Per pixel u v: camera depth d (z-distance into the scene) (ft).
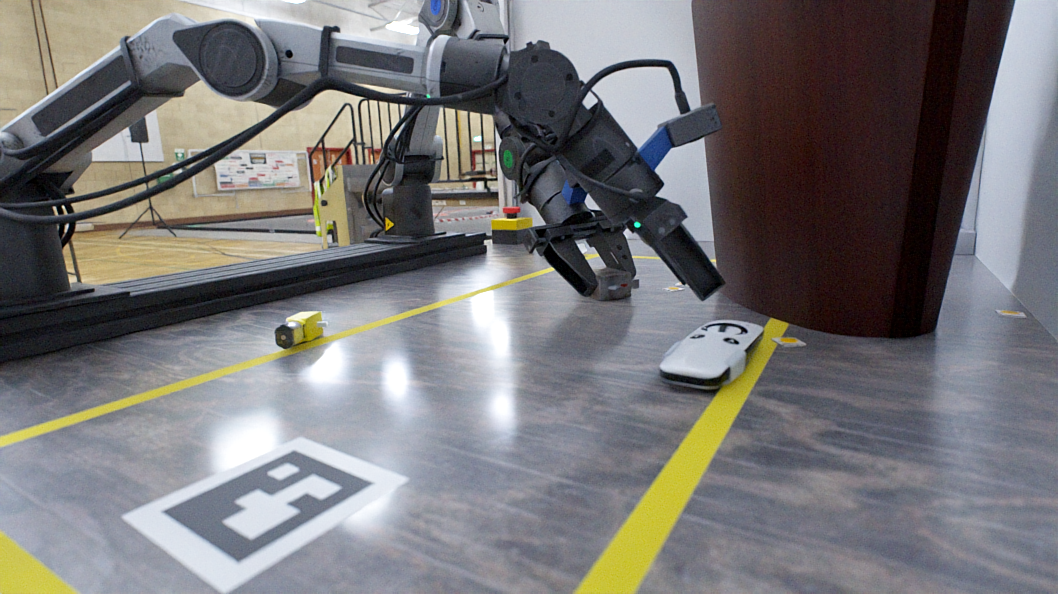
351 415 1.176
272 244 29.950
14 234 1.709
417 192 3.194
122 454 1.042
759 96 1.659
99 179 45.189
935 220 1.468
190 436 1.107
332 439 1.070
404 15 71.802
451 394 1.270
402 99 1.444
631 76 3.834
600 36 3.895
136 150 47.042
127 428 1.155
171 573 0.714
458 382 1.343
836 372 1.312
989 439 0.972
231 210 54.530
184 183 50.694
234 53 1.468
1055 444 0.947
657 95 3.766
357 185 9.205
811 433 1.019
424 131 3.090
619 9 3.791
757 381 1.276
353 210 9.438
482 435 1.062
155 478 0.951
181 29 1.471
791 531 0.749
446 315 2.006
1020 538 0.717
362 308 2.169
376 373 1.428
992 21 1.378
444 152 80.148
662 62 1.507
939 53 1.360
